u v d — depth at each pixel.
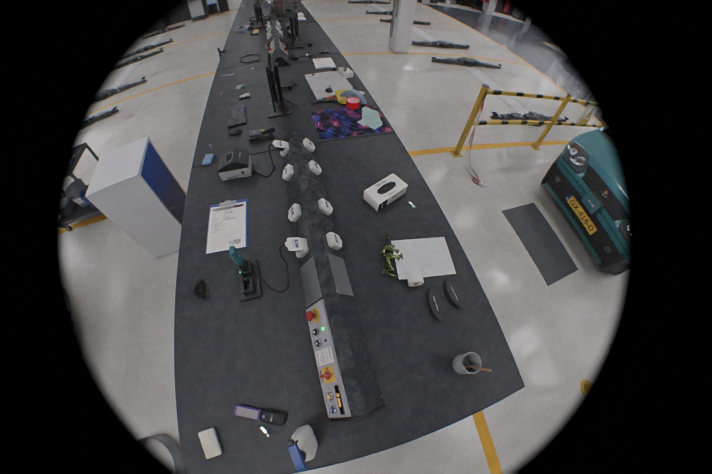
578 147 2.160
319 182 1.379
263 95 1.959
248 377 0.881
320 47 2.626
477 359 0.859
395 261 1.165
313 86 2.037
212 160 1.499
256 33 2.986
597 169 1.984
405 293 1.084
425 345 0.966
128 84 4.360
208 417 0.788
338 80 2.110
